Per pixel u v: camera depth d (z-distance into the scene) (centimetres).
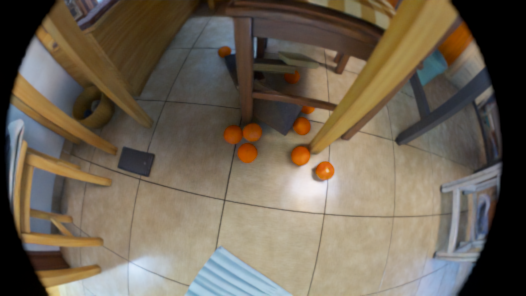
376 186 58.0
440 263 43.2
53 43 26.7
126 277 45.6
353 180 58.8
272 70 60.8
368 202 56.3
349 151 62.1
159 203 55.6
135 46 54.7
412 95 73.2
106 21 33.6
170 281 47.1
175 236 52.5
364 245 51.4
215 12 89.0
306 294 46.6
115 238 50.4
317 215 55.3
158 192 56.8
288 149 62.0
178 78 71.4
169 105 67.1
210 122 64.8
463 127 70.2
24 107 21.7
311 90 69.8
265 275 49.2
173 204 55.8
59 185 52.0
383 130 65.2
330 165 55.0
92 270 39.4
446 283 36.4
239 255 51.3
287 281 48.4
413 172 59.5
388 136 64.4
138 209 54.6
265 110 60.4
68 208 51.7
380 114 67.7
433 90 77.4
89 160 59.5
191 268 49.3
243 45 29.8
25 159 16.4
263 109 60.6
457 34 40.3
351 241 52.2
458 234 46.6
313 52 77.4
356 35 21.4
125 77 55.5
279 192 57.6
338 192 57.6
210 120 65.0
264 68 60.6
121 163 54.1
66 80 47.8
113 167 58.9
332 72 73.6
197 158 60.7
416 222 52.6
